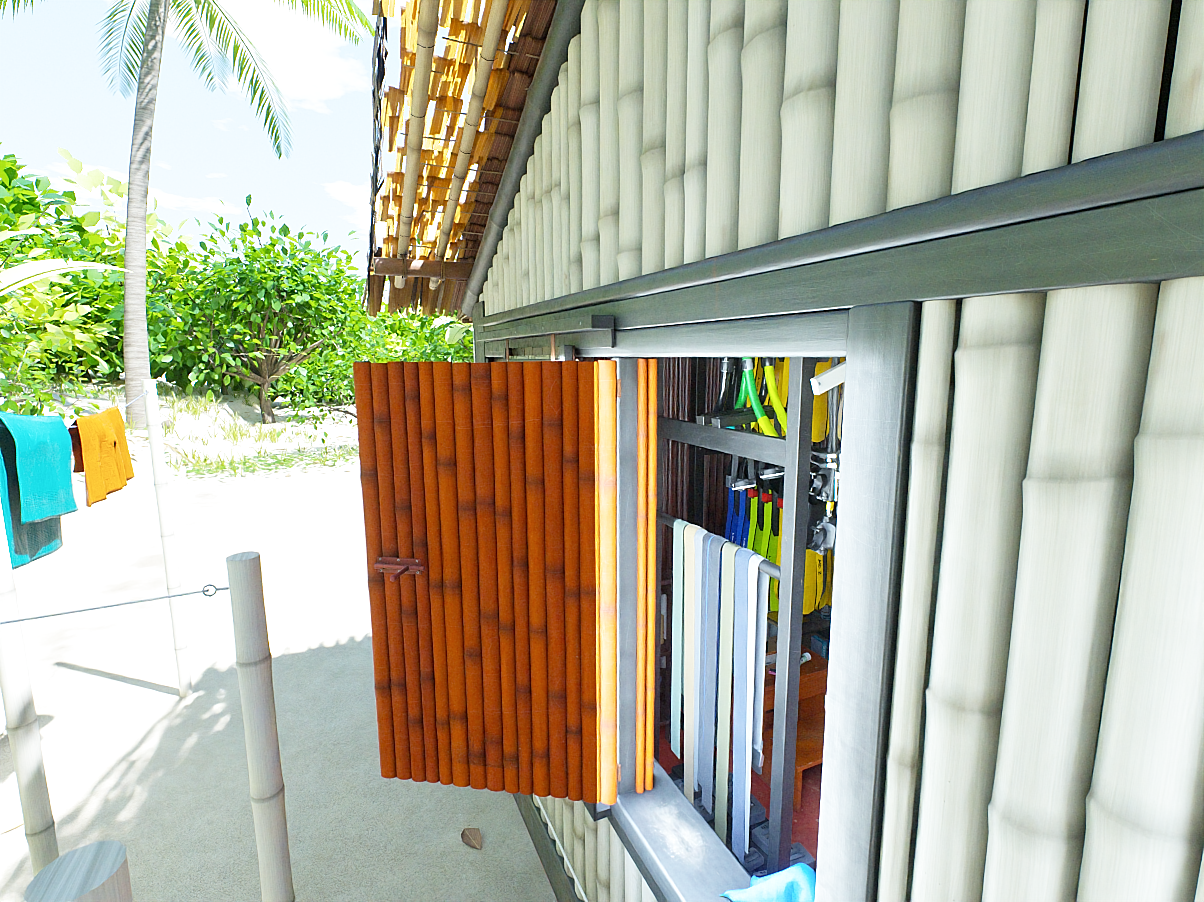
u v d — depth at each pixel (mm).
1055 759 535
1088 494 494
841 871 767
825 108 731
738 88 884
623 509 1309
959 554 599
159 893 1969
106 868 433
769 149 824
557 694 1352
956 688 611
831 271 718
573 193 1433
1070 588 512
